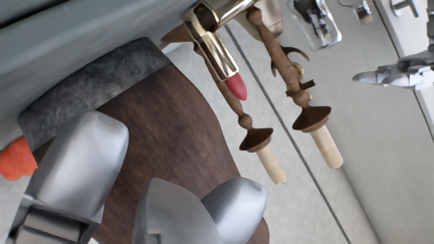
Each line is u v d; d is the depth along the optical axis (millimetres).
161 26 223
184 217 90
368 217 938
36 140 189
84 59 163
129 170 181
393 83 402
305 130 302
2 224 396
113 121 98
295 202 756
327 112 295
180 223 86
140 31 189
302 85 370
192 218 92
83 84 180
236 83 240
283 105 790
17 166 351
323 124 297
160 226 81
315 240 777
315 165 827
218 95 669
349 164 876
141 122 185
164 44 357
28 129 191
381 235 944
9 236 100
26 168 352
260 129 339
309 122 295
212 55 233
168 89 204
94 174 96
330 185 853
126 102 185
